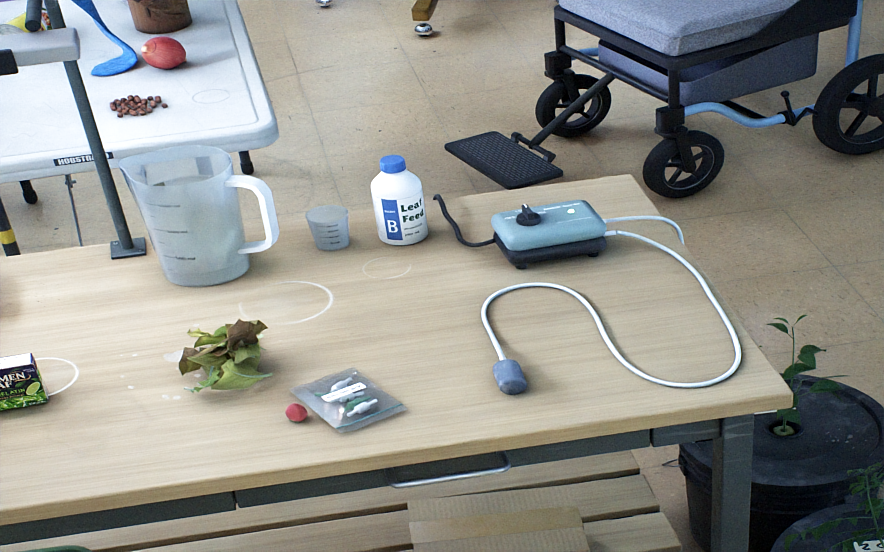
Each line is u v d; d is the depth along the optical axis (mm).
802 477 2259
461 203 2096
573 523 2066
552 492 2127
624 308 1829
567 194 2097
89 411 1721
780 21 3351
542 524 2069
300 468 1606
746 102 3982
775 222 3413
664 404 1652
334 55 4479
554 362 1739
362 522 2278
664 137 3400
